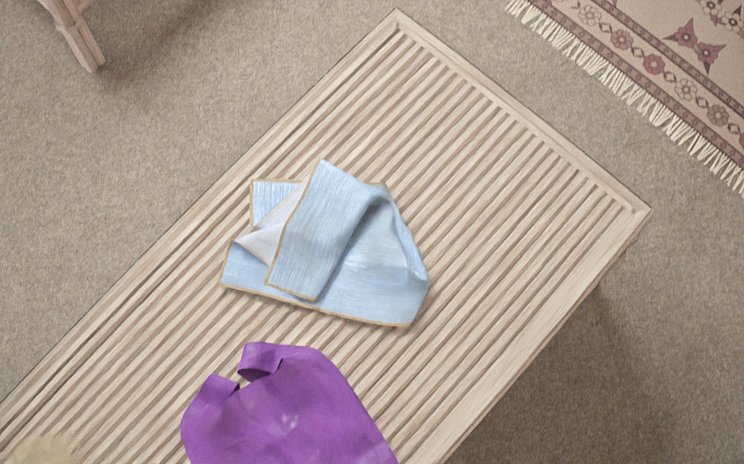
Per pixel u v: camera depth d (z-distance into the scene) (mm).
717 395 1725
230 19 2030
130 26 2032
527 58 1980
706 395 1726
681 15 2004
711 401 1721
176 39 2016
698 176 1880
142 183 1902
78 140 1940
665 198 1865
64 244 1861
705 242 1831
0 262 1851
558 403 1731
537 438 1710
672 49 1975
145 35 2023
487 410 1328
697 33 1988
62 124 1954
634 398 1729
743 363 1744
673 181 1878
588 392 1736
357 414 1307
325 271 1374
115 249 1855
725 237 1834
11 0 2071
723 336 1764
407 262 1386
